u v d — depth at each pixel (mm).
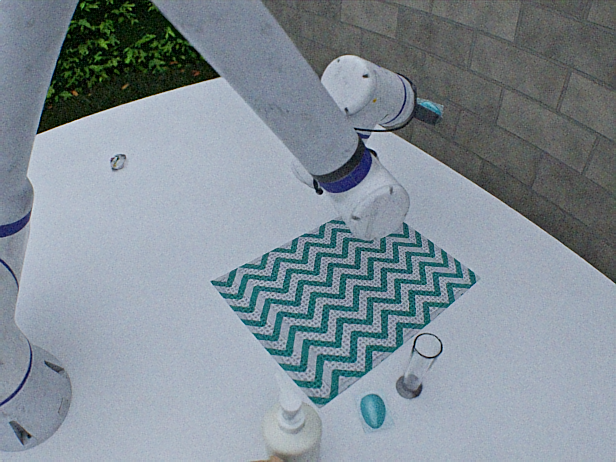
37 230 907
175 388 627
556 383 628
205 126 1311
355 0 1473
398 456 549
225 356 680
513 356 679
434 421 592
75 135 1284
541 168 1112
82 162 1147
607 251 1000
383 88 621
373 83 597
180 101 1470
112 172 1104
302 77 435
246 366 667
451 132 1362
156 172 1103
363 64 594
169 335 706
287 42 413
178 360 668
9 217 504
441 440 566
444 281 817
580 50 863
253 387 637
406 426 587
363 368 666
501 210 1006
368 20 1466
